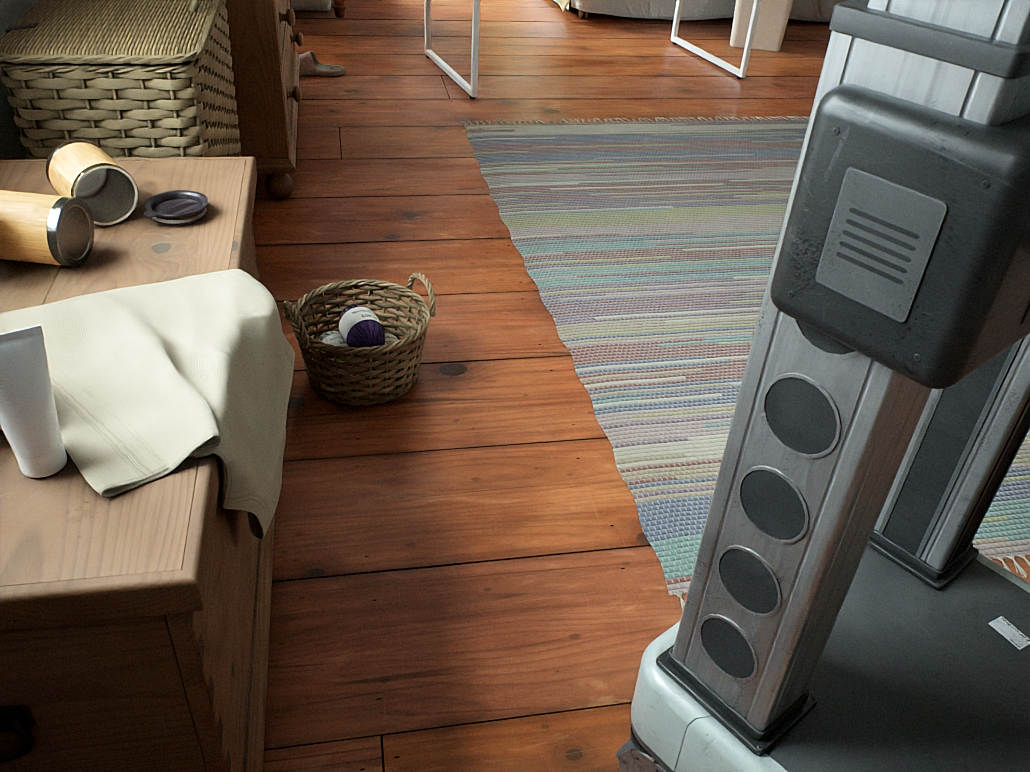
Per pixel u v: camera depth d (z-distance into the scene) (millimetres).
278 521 1454
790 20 4545
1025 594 1063
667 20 4394
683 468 1614
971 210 518
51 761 829
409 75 3437
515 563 1409
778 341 686
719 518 808
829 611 811
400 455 1606
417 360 1736
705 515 1517
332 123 2961
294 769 1108
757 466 749
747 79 3651
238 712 983
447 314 2013
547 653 1272
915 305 566
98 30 1523
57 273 1081
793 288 634
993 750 890
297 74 3023
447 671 1237
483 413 1721
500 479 1568
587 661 1264
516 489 1550
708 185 2699
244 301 1051
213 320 1005
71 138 1552
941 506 1025
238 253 1147
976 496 990
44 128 1503
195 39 1533
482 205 2501
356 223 2362
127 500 771
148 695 799
